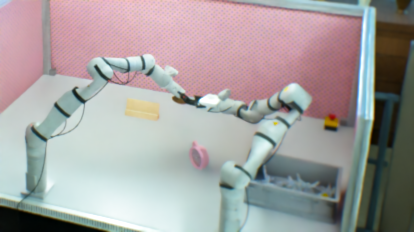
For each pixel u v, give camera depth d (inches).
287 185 129.98
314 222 120.00
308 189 127.88
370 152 202.34
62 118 120.27
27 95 163.75
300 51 150.82
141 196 126.07
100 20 165.35
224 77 159.25
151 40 162.46
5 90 155.78
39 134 120.44
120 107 158.50
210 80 160.76
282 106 119.75
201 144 143.53
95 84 118.48
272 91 156.36
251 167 110.06
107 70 118.20
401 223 158.85
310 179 130.41
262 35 152.52
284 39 151.11
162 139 145.21
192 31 158.00
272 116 155.45
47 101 160.94
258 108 122.05
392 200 157.62
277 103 117.35
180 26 158.60
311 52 150.05
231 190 112.47
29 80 167.38
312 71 151.48
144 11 160.45
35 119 152.75
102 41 167.19
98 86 119.20
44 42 171.34
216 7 153.94
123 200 124.85
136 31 163.01
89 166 135.17
